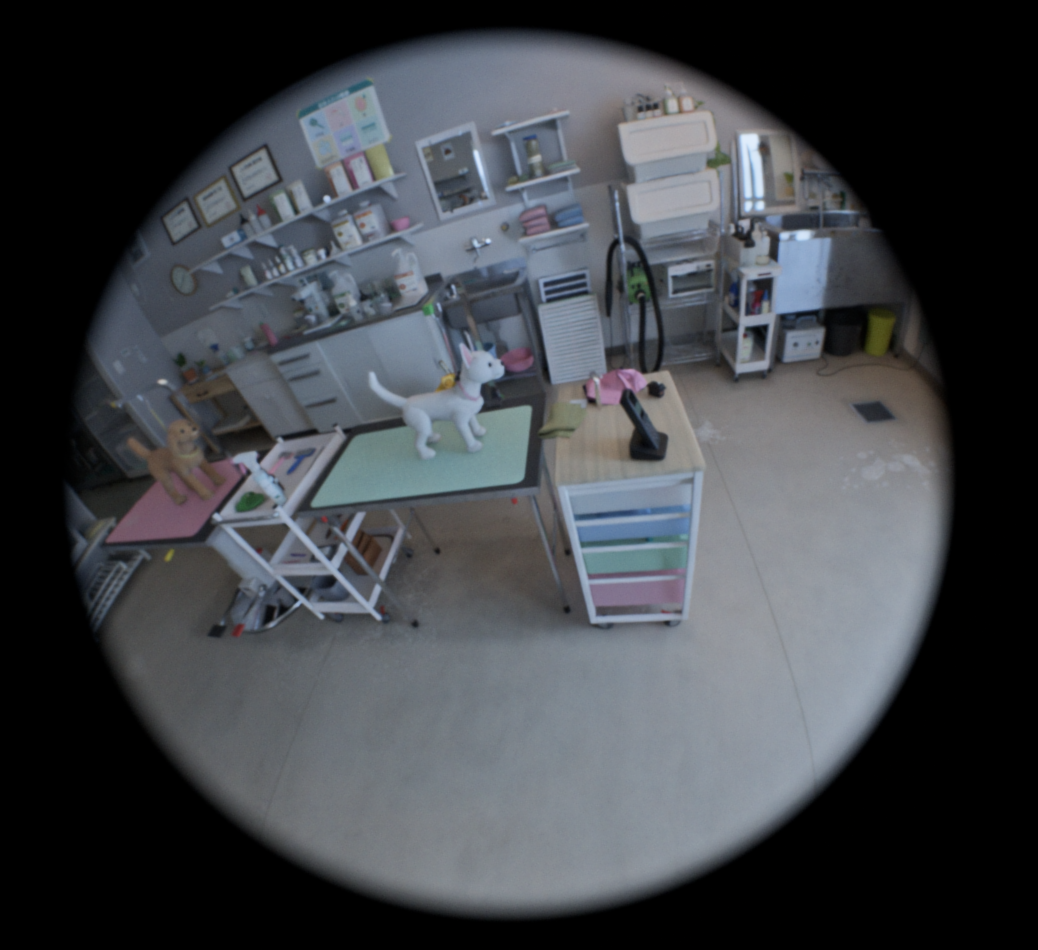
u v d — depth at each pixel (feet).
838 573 4.322
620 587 4.141
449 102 6.614
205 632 6.343
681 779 3.334
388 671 5.013
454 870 3.174
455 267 8.850
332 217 8.301
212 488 5.174
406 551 6.301
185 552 8.424
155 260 9.147
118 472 12.639
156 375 10.811
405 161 7.422
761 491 5.567
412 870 3.224
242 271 9.154
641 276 7.375
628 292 7.574
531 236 7.469
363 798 3.868
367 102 6.653
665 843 2.959
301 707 4.882
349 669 5.169
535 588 5.402
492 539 6.292
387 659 5.153
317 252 8.289
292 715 4.817
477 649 4.946
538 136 6.902
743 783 3.135
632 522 3.428
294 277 9.348
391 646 5.292
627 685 4.148
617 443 3.190
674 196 6.296
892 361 6.873
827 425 6.153
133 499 11.774
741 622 4.288
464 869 3.168
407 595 5.893
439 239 8.459
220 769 4.361
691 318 8.954
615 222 7.663
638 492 3.176
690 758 3.447
